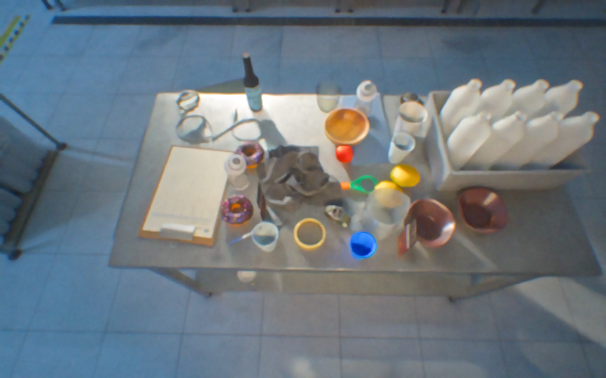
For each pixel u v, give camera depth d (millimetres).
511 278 1161
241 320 1620
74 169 2035
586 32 2587
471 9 2732
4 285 1708
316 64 2446
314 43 2554
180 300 1666
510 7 2740
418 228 923
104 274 1731
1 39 2603
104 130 2175
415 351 1550
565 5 2746
